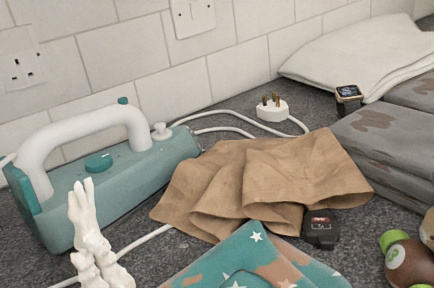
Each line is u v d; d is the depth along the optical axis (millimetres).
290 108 841
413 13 1157
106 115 591
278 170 580
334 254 507
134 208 621
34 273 549
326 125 765
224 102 906
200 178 609
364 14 1061
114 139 808
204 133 801
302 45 986
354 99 714
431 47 879
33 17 672
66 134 561
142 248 558
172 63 822
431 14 1208
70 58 719
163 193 655
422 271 426
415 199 546
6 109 693
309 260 496
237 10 863
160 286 464
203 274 472
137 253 552
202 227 552
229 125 815
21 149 546
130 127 625
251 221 529
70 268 547
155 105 832
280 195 532
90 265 453
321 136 623
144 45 780
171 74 829
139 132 629
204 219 561
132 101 803
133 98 802
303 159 617
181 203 609
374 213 557
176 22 790
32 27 666
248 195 531
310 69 888
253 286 475
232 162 591
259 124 789
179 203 610
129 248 555
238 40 887
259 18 898
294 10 943
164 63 813
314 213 548
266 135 764
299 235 537
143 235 579
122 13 741
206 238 554
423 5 1167
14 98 694
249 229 517
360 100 716
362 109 664
